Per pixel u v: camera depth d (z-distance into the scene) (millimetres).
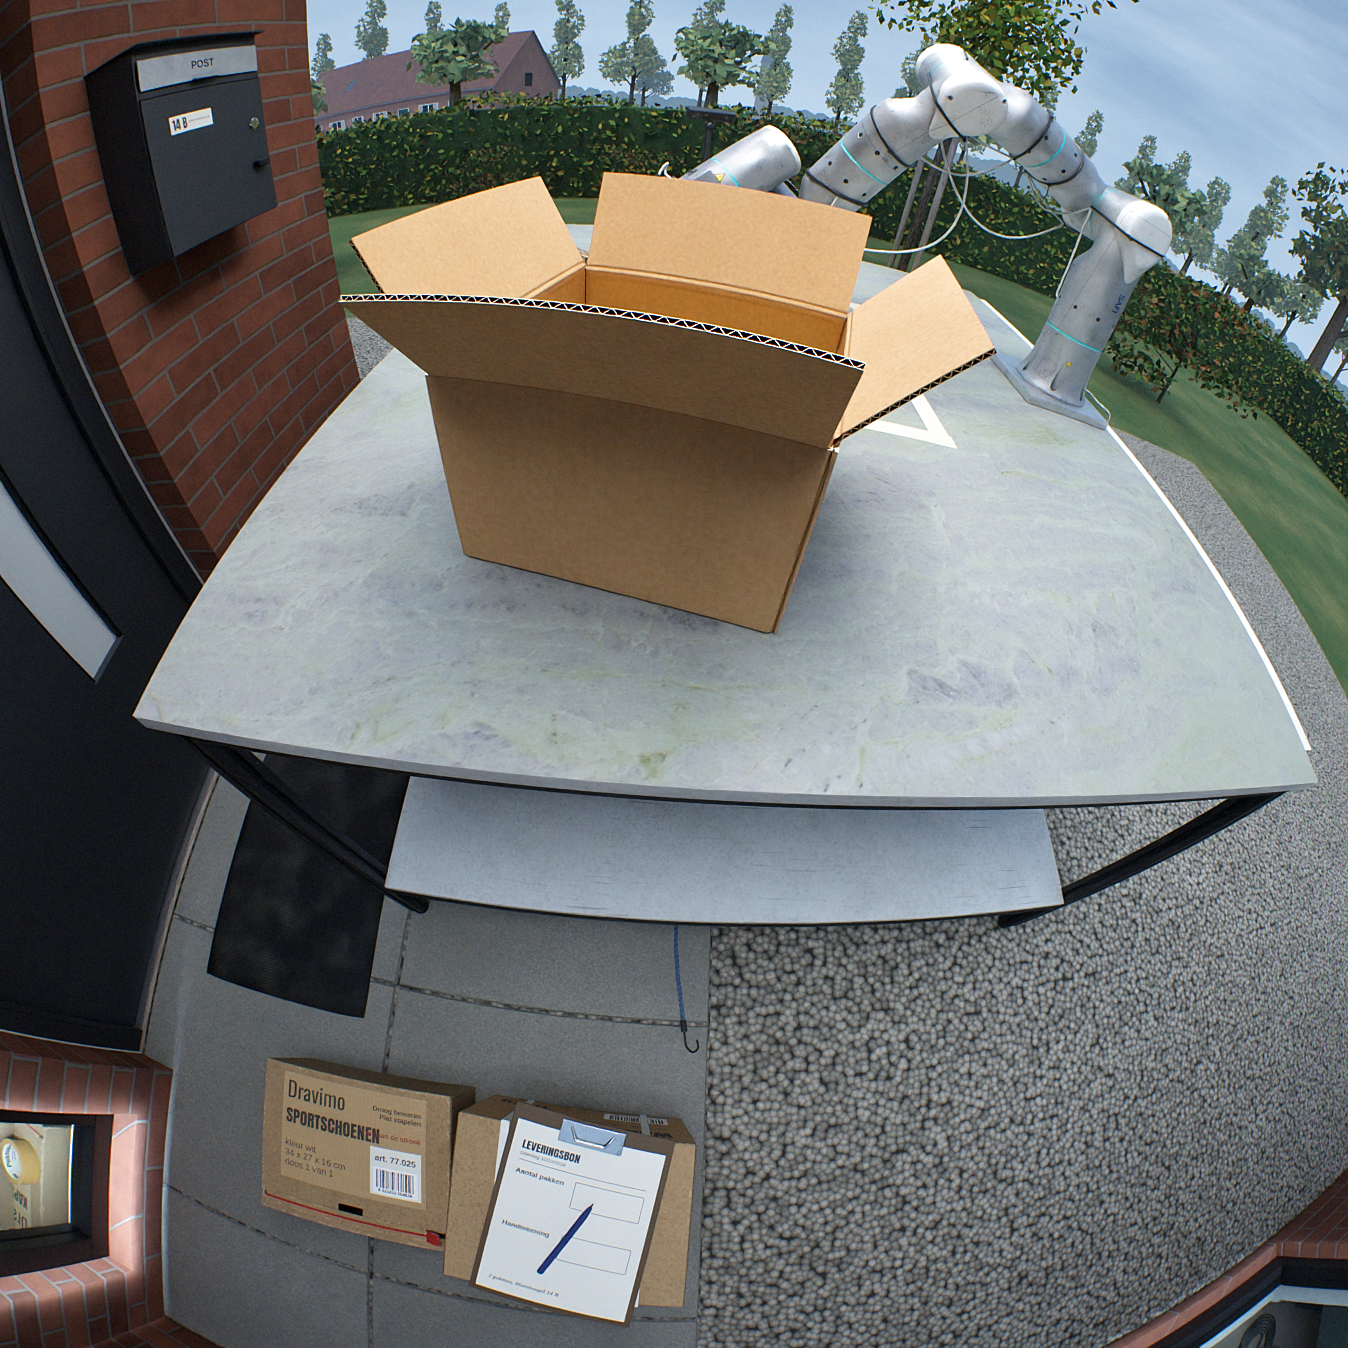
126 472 663
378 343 2335
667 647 433
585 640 427
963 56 440
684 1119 813
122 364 517
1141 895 1145
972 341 259
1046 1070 892
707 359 235
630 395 302
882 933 1062
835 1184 759
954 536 569
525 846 856
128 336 508
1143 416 3353
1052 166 561
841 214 415
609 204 440
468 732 370
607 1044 879
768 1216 717
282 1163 524
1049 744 425
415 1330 475
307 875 950
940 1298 600
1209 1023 932
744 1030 927
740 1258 663
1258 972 1007
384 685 381
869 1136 817
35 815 510
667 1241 526
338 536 463
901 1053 917
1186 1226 610
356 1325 448
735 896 853
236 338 774
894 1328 565
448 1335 484
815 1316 589
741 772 380
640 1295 470
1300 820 1332
